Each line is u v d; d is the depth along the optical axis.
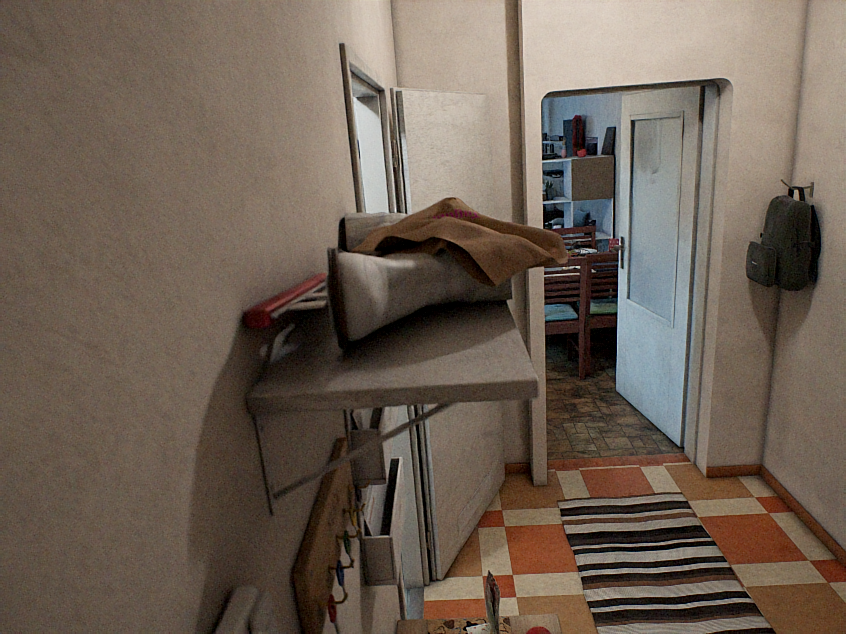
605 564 2.553
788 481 2.837
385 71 2.118
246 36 0.561
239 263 0.505
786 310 2.765
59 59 0.278
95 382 0.291
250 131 0.556
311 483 0.698
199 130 0.437
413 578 2.496
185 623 0.365
